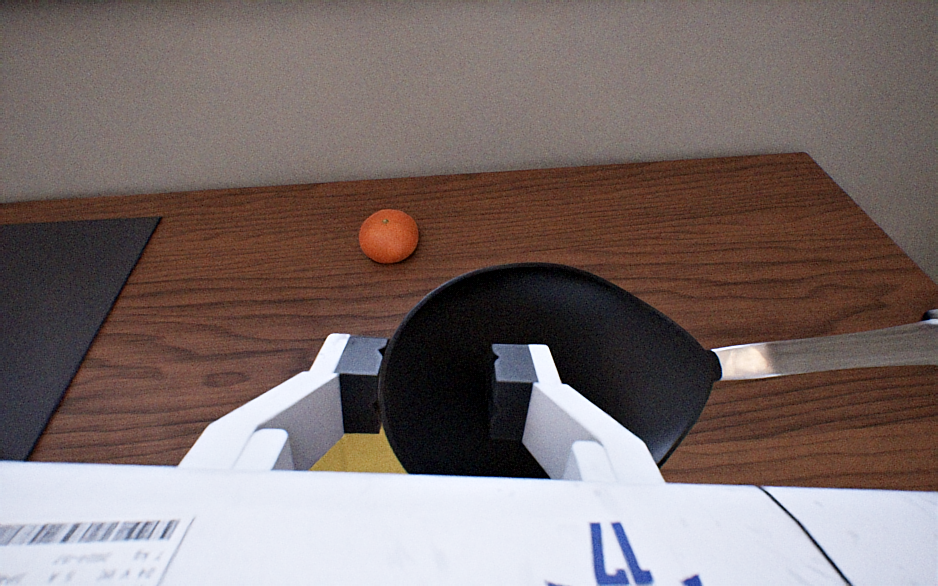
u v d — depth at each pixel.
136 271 0.356
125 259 0.360
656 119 0.425
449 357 0.100
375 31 0.332
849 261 0.357
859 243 0.370
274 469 0.061
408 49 0.346
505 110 0.401
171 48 0.329
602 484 0.055
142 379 0.294
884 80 0.412
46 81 0.340
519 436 0.093
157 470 0.051
